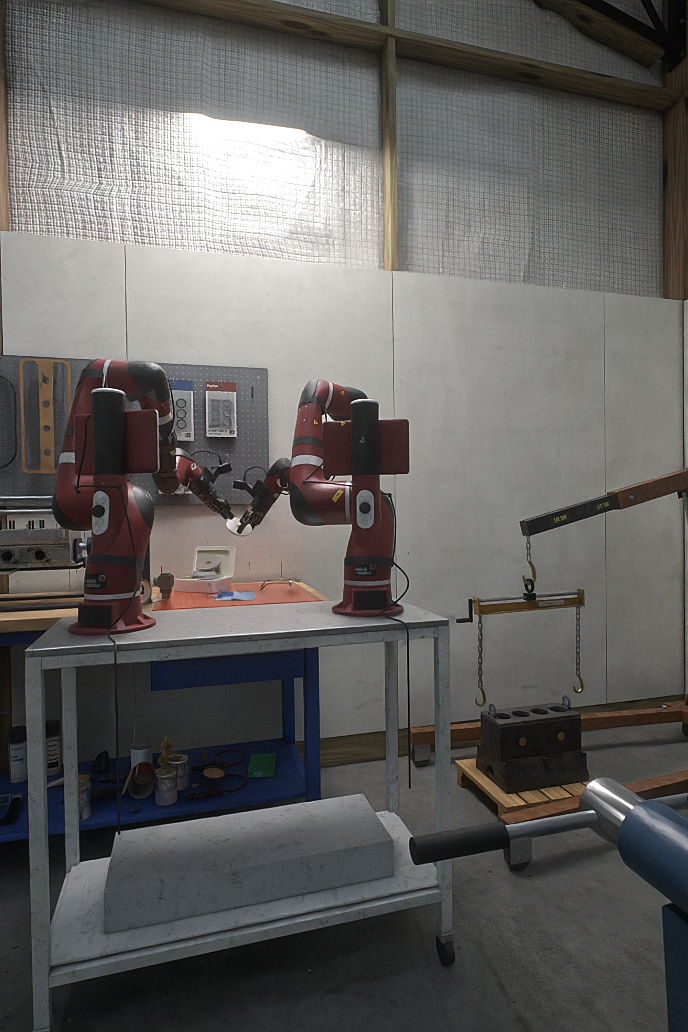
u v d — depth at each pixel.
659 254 3.346
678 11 3.201
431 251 2.954
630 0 3.256
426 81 2.947
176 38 2.605
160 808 1.971
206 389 2.498
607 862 1.956
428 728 2.723
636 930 1.640
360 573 1.601
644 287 3.319
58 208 2.482
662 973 1.488
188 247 2.626
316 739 2.066
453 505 2.869
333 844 1.537
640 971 1.495
